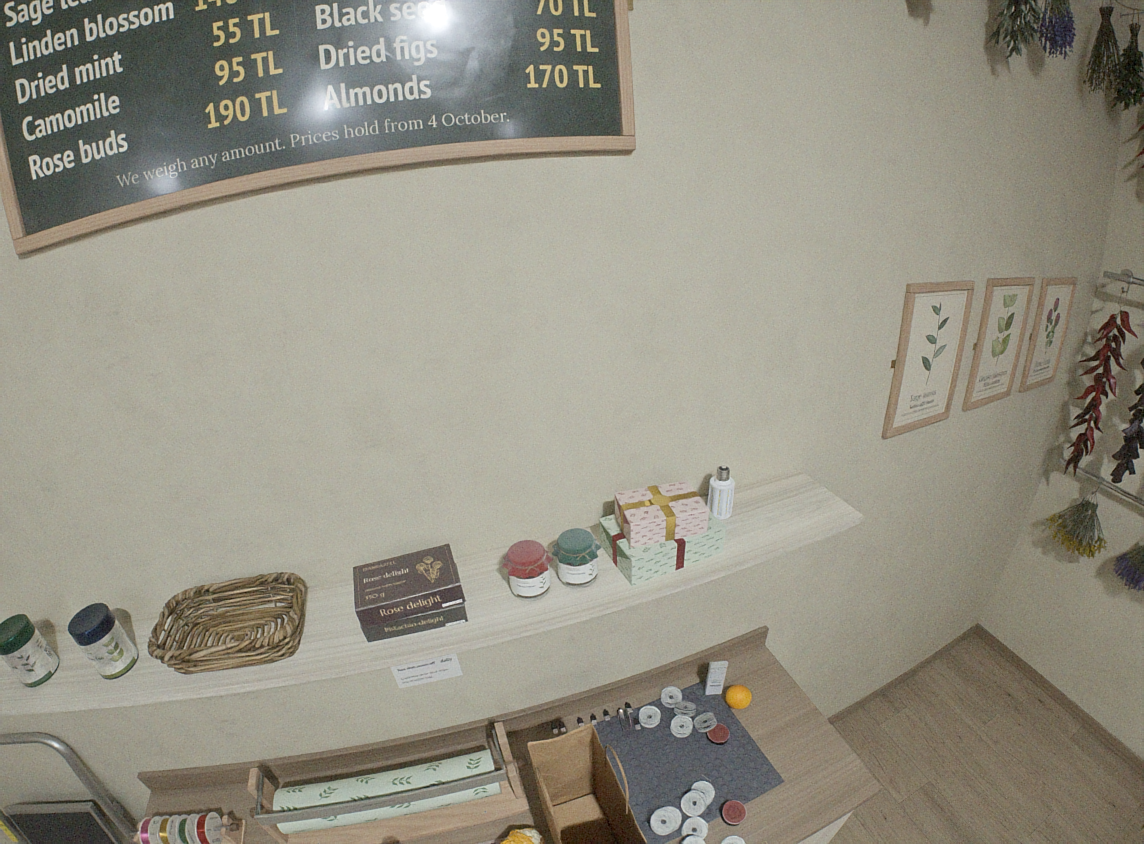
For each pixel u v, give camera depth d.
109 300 0.572
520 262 0.753
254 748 0.978
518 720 1.155
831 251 0.917
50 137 0.449
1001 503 1.655
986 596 2.028
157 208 0.540
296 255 0.647
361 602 0.708
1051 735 1.522
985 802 1.375
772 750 1.047
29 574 0.659
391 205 0.662
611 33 0.638
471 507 0.895
